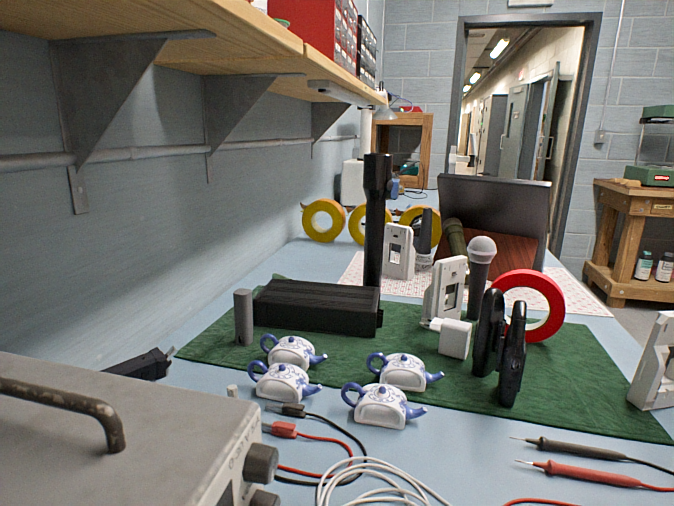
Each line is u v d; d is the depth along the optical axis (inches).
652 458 17.15
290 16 32.11
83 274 20.25
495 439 18.32
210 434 9.58
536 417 19.53
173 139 26.53
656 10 108.08
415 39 125.35
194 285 30.59
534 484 15.91
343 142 78.68
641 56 111.91
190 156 28.62
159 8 12.67
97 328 21.45
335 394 21.40
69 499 7.76
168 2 12.06
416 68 127.60
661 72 111.74
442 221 42.25
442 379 22.55
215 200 32.60
